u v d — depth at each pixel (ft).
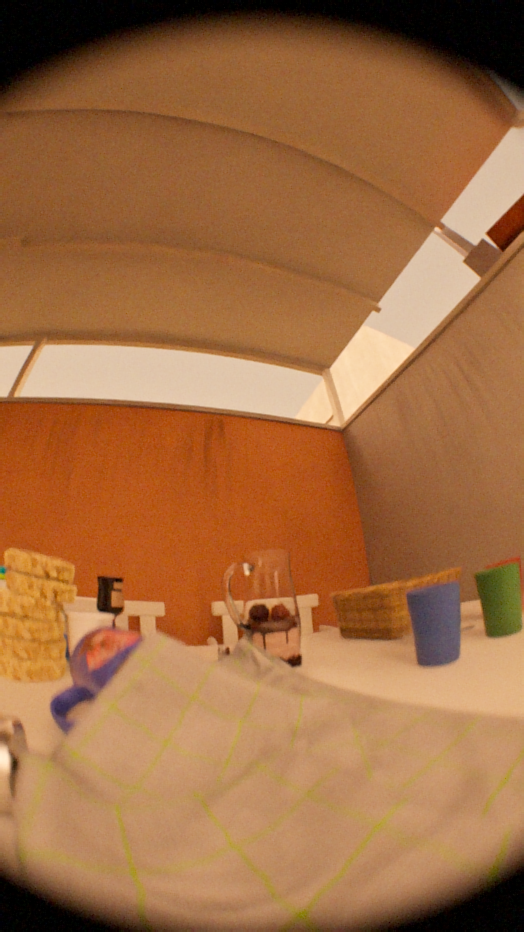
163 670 0.541
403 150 2.197
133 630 3.566
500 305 2.432
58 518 3.822
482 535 2.946
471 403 3.182
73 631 0.950
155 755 0.365
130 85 1.212
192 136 2.157
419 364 4.131
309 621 3.746
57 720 0.389
